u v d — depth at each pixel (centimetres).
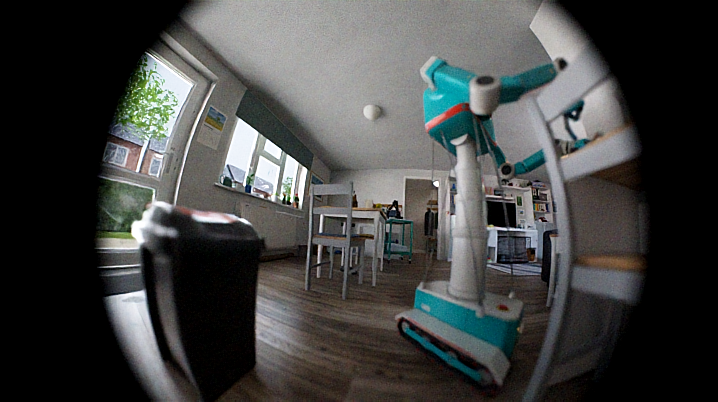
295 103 174.8
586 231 24.7
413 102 171.1
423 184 478.6
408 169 380.5
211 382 18.2
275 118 187.4
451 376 37.2
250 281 34.9
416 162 339.2
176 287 15.8
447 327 49.2
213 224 26.8
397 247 276.5
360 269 141.5
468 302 48.4
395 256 330.5
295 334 55.7
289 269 162.1
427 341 49.9
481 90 29.2
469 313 44.8
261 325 55.5
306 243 320.4
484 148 63.0
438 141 66.6
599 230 23.3
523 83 24.4
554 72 19.8
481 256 50.9
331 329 64.5
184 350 15.2
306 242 320.3
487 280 155.2
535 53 66.7
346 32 89.9
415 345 54.1
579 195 26.1
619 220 20.7
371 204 148.8
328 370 39.8
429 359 46.7
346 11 71.9
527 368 31.3
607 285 10.9
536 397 16.3
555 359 17.0
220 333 23.8
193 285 19.0
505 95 28.5
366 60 118.7
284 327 58.8
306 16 72.1
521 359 36.3
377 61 119.4
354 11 72.1
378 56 113.7
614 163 9.6
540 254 268.9
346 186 108.0
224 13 48.4
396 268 227.1
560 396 16.6
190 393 15.6
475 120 48.0
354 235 123.9
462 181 59.1
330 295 106.5
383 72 132.2
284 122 212.3
